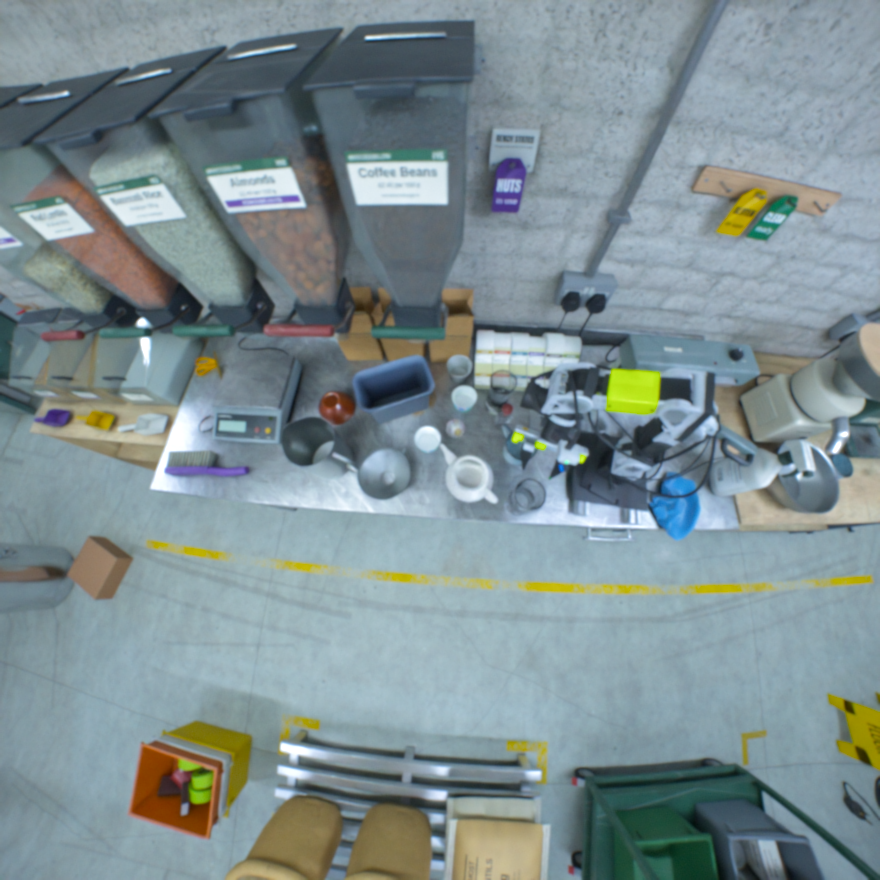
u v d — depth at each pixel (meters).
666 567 1.502
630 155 0.503
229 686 1.346
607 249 0.674
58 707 1.262
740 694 1.245
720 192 0.523
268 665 1.386
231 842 1.068
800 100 0.373
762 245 0.620
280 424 0.865
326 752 1.145
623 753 1.195
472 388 0.933
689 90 0.396
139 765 0.960
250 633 1.442
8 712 1.243
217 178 0.332
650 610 1.429
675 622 1.400
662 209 0.593
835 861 0.971
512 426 0.885
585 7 0.333
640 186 0.555
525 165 0.536
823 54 0.329
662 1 0.313
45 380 0.988
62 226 0.376
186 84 0.286
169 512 1.687
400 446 0.872
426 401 0.850
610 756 1.194
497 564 1.546
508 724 1.272
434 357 0.947
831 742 1.115
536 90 0.433
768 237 0.568
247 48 0.329
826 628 1.315
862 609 1.330
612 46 0.368
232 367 0.910
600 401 0.500
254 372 0.899
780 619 1.360
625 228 0.643
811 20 0.307
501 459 0.849
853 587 1.378
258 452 0.877
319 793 1.095
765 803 1.049
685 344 0.694
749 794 0.918
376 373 0.819
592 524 0.774
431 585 1.518
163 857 1.034
